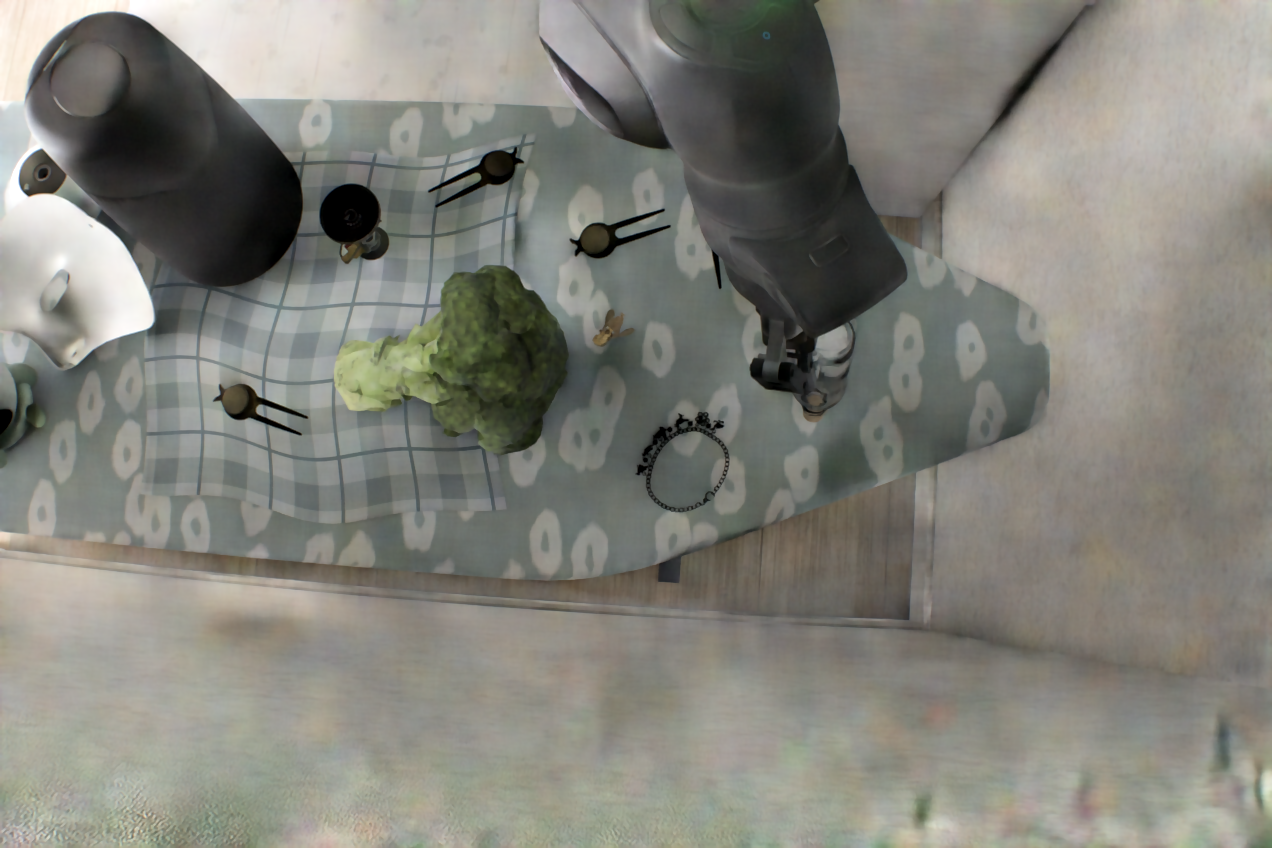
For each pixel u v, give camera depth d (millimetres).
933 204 1820
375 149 1008
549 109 1012
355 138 1009
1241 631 788
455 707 507
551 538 964
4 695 388
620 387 980
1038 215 1330
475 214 999
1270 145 778
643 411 977
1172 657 901
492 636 1026
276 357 984
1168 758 422
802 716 552
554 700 564
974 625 1493
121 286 961
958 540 1607
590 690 623
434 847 251
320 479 971
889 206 1854
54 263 961
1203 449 878
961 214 1688
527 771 359
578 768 372
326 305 989
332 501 967
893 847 274
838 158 626
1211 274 877
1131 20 1044
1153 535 964
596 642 1045
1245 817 301
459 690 576
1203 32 887
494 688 598
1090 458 1130
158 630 753
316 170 1005
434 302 988
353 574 1835
